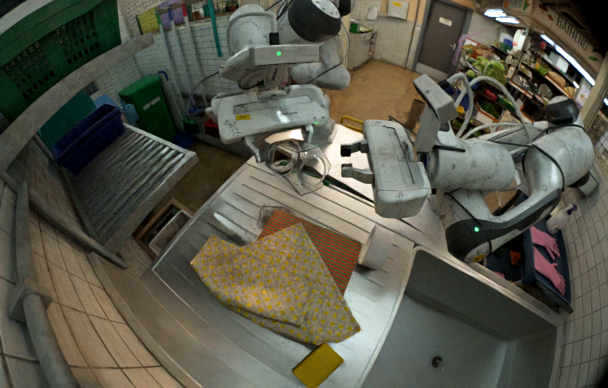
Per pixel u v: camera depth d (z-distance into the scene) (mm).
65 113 681
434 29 2839
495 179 216
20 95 144
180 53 1315
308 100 342
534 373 245
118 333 223
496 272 667
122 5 1126
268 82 292
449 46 2914
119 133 740
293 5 241
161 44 1362
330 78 707
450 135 232
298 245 562
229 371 364
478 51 2221
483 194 274
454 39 2705
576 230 327
